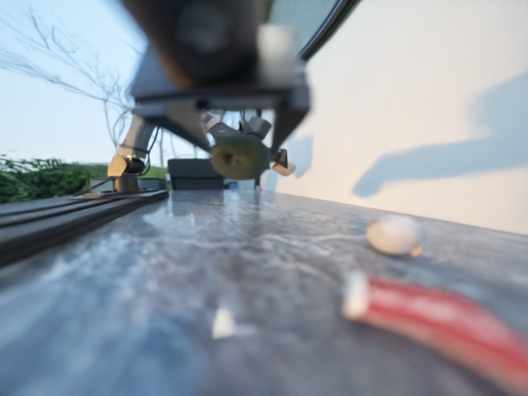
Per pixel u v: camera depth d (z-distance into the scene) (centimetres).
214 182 105.6
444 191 20.9
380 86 27.4
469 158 17.6
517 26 14.9
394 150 27.8
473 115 16.7
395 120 26.5
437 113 20.0
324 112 44.3
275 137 12.2
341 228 18.4
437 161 21.4
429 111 21.0
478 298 5.9
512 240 12.5
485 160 16.3
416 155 24.2
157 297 6.5
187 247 12.6
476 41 16.5
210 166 97.7
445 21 18.5
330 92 40.6
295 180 63.3
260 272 9.2
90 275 7.4
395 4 23.1
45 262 8.2
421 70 20.6
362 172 35.3
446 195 20.6
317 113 47.3
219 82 5.9
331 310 6.0
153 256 10.6
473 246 11.3
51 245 9.9
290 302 6.6
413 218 22.9
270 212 27.9
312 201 43.8
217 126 34.2
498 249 10.7
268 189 90.9
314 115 48.7
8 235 8.1
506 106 14.8
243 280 8.4
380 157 30.7
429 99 20.6
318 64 42.5
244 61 5.3
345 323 5.2
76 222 12.9
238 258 11.0
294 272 9.2
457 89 17.6
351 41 30.6
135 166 34.7
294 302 6.6
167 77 6.1
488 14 16.2
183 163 95.4
